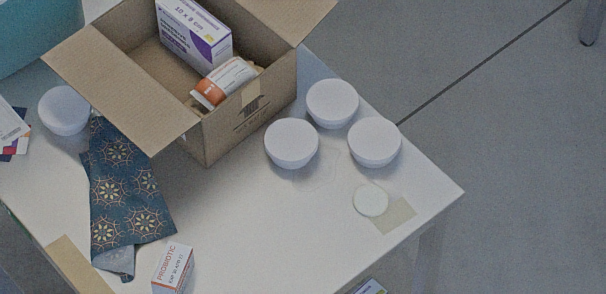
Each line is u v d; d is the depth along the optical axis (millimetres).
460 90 3651
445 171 3495
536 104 3626
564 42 3755
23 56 2546
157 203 2391
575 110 3615
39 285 3031
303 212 2385
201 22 2476
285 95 2488
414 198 2405
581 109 3617
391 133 2435
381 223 2373
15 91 2538
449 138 3557
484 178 3483
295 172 2435
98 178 2397
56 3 2507
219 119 2353
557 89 3657
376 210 2382
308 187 2417
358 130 2438
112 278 2303
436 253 2585
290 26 2423
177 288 2234
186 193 2406
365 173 2436
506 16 3809
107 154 2437
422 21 3795
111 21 2474
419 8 3823
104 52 2394
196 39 2473
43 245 2340
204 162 2419
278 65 2392
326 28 3776
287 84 2466
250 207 2390
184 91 2536
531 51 3734
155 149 2269
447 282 3301
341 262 2326
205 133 2346
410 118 3594
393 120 3590
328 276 2309
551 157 3524
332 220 2376
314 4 2428
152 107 2322
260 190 2412
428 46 3741
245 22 2492
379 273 3314
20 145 2463
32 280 3038
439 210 2391
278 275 2309
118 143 2460
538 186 3470
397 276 3309
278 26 2429
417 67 3697
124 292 2287
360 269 2318
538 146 3544
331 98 2480
